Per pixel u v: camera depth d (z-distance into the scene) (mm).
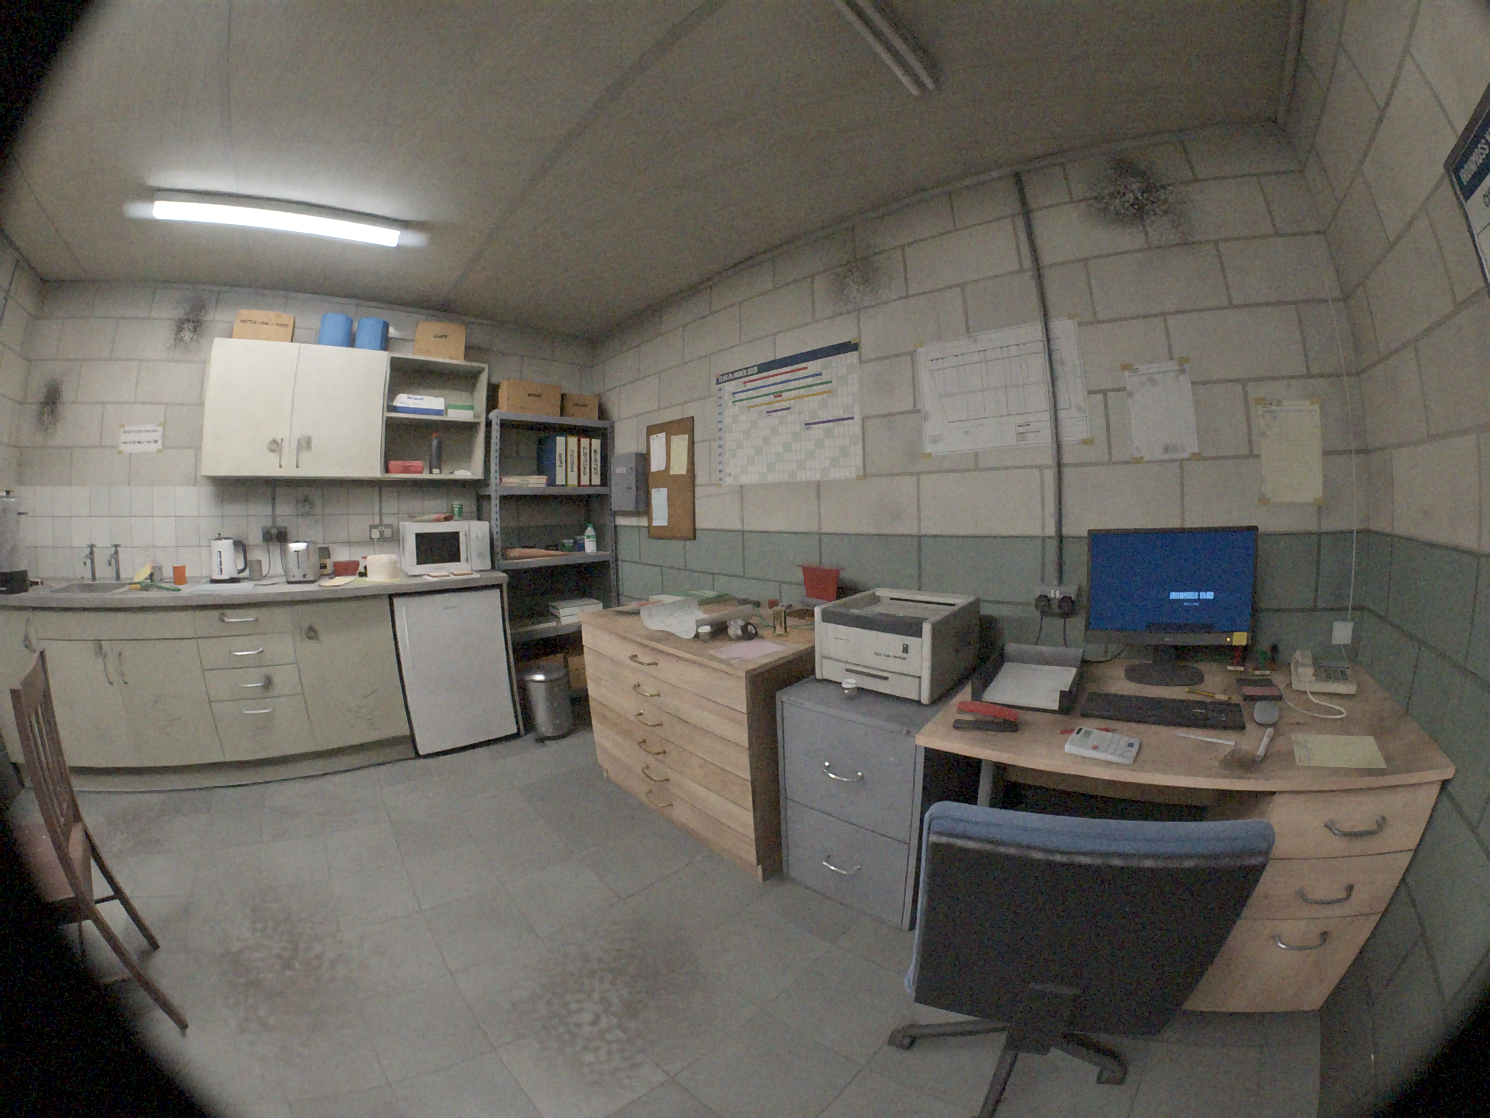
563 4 725
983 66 992
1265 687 817
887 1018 733
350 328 1856
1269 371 986
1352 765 426
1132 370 1263
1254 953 428
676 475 2605
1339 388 838
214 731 960
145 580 960
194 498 1260
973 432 1605
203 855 545
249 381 1370
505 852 1283
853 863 1161
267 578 1541
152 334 976
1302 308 893
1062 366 1405
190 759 815
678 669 1488
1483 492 290
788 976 895
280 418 1518
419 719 1782
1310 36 413
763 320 2226
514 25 746
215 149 590
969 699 1143
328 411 1723
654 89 1093
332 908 713
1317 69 467
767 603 2172
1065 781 1214
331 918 673
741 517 2310
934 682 1202
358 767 1536
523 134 1173
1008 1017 401
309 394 1637
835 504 1971
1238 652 982
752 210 1816
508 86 952
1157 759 702
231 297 1359
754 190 1673
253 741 1110
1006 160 1417
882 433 1835
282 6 336
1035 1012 367
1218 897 282
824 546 2006
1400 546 604
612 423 3028
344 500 1978
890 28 836
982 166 1471
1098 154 1247
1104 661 1255
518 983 736
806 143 1399
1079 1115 327
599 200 1633
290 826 962
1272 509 994
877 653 1290
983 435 1583
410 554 1974
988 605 1569
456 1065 410
